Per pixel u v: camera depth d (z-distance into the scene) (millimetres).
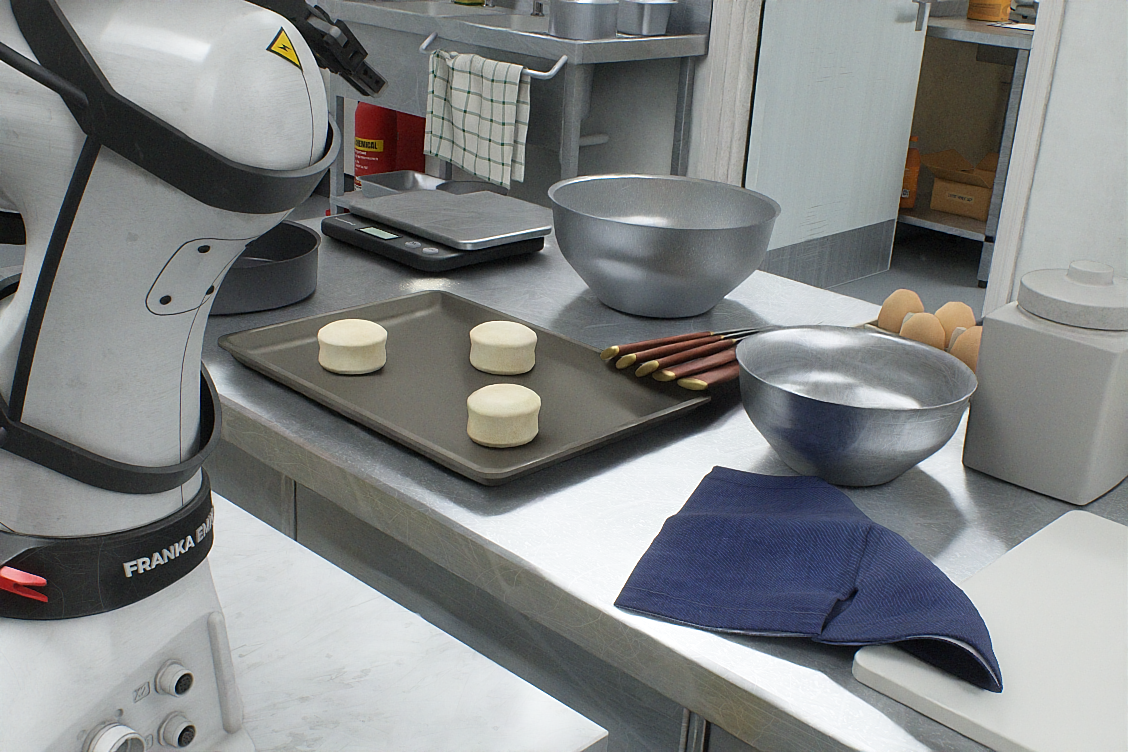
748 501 938
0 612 597
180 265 555
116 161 517
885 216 4801
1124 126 3192
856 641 744
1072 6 3217
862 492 971
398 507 925
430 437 1012
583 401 1101
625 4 3941
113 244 538
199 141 508
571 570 835
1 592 595
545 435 1029
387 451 988
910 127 4742
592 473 973
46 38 511
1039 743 672
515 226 1504
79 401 579
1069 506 970
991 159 5255
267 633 792
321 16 1244
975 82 5504
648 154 4267
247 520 925
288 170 533
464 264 1439
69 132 517
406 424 1033
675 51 3885
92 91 498
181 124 505
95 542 603
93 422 585
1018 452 990
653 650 774
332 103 4456
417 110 4150
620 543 873
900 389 1055
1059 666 742
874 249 4811
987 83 5583
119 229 534
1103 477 978
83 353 568
